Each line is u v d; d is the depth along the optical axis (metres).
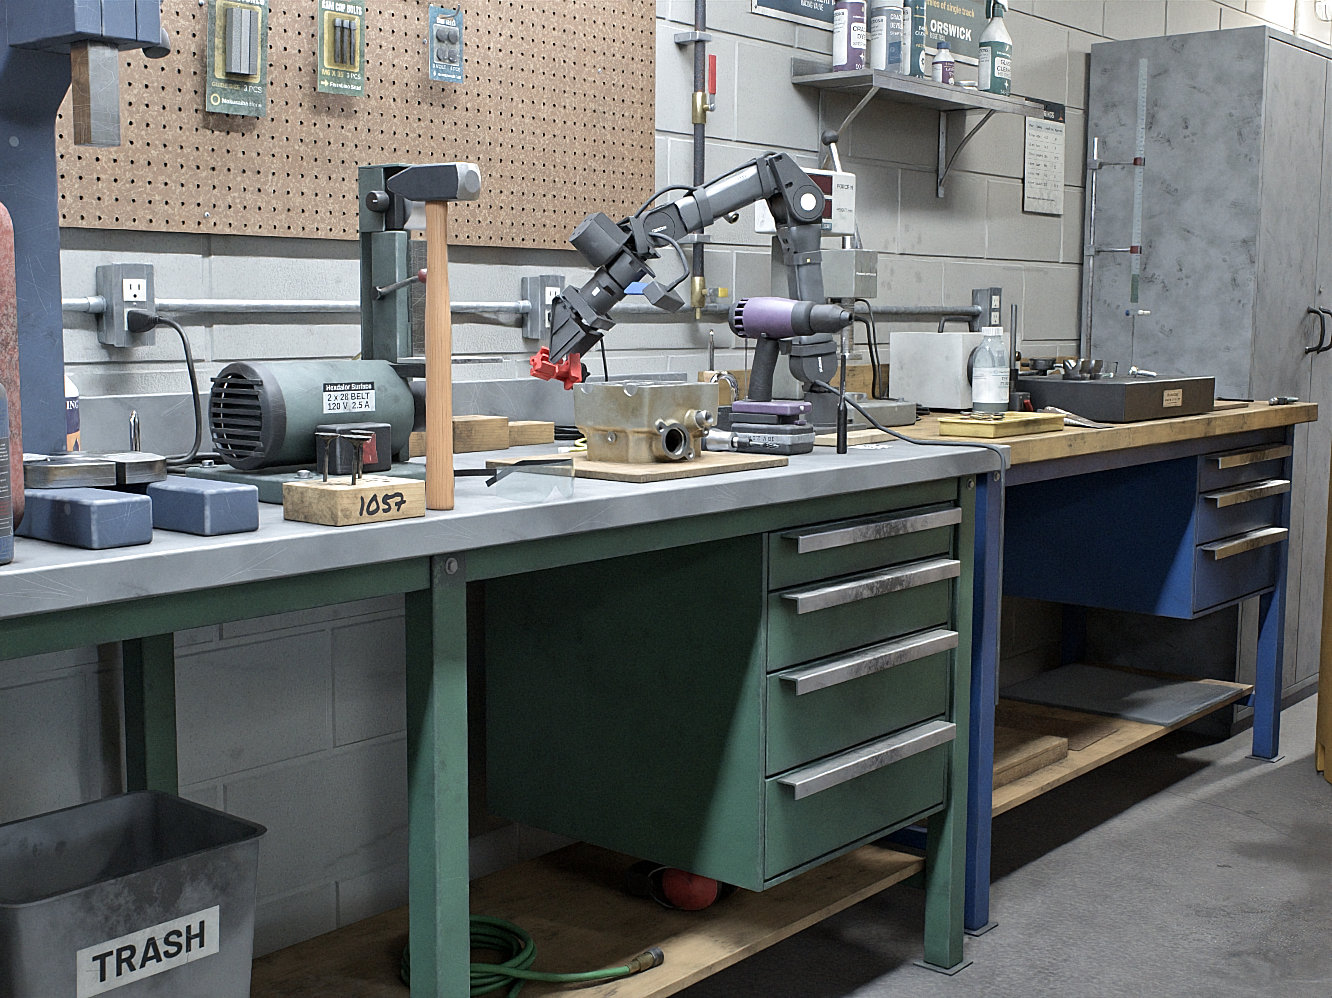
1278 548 3.945
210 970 1.777
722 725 2.305
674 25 3.035
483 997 2.184
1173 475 3.556
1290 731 4.287
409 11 2.510
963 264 3.912
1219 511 3.632
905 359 3.533
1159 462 3.574
